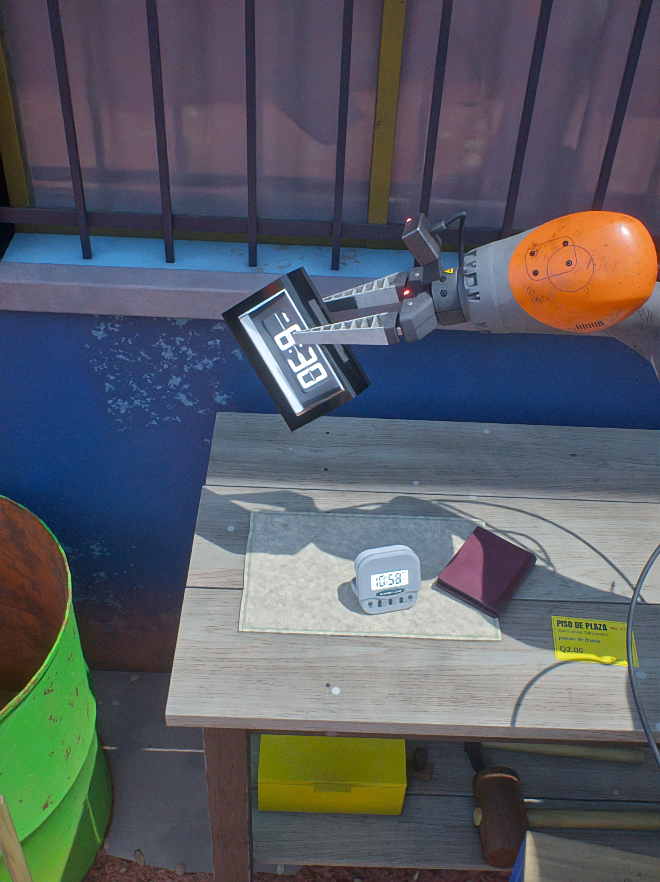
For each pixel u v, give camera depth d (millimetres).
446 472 1513
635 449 1573
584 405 1619
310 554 1369
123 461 1712
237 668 1228
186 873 1798
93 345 1552
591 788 1720
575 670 1249
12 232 1505
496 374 1581
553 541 1414
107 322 1523
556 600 1336
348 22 1242
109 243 1507
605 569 1379
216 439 1545
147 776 1934
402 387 1598
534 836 1285
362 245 1526
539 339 1536
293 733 1288
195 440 1679
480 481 1502
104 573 1905
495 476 1511
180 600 1956
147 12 1236
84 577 1913
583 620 1309
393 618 1293
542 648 1273
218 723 1187
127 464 1716
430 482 1495
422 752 1682
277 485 1475
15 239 1503
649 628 1305
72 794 1639
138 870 1798
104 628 2018
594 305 1040
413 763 1721
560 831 1660
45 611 1800
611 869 1257
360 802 1639
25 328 1532
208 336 1537
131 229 1512
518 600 1331
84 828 1730
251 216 1421
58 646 1441
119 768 1945
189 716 1178
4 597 1839
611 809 1694
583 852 1272
